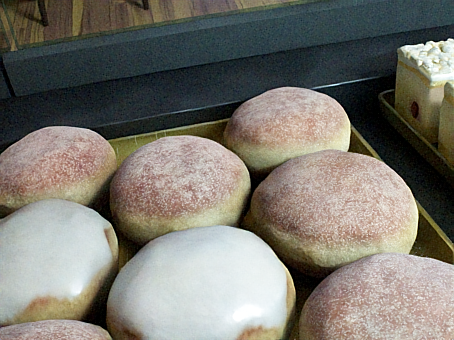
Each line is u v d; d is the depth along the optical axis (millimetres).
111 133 408
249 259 237
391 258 228
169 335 216
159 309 220
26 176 319
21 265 250
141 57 439
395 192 276
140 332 220
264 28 444
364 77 424
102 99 427
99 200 343
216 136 420
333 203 266
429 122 377
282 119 340
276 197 281
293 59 452
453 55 385
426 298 202
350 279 219
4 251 256
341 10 447
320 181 278
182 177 299
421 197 344
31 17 2534
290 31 451
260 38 449
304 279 288
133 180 303
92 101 426
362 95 432
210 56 451
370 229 258
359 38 468
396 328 196
